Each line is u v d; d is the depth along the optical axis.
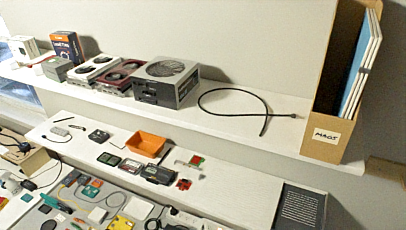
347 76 0.558
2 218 1.347
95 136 1.198
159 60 0.811
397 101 0.654
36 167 1.620
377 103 0.680
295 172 0.946
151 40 0.899
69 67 0.905
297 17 0.652
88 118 1.356
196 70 0.790
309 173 0.919
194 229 1.263
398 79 0.625
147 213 1.351
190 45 0.841
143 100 0.763
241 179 0.987
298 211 0.861
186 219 1.283
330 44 0.639
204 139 1.062
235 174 1.010
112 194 1.462
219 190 0.951
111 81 0.807
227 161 1.076
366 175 0.818
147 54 0.943
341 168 0.551
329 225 1.022
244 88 0.819
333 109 0.655
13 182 1.436
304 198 0.905
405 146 0.709
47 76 0.931
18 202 1.431
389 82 0.638
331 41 0.634
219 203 0.905
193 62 0.789
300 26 0.661
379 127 0.713
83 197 1.450
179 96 0.723
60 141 1.211
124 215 1.348
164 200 1.507
